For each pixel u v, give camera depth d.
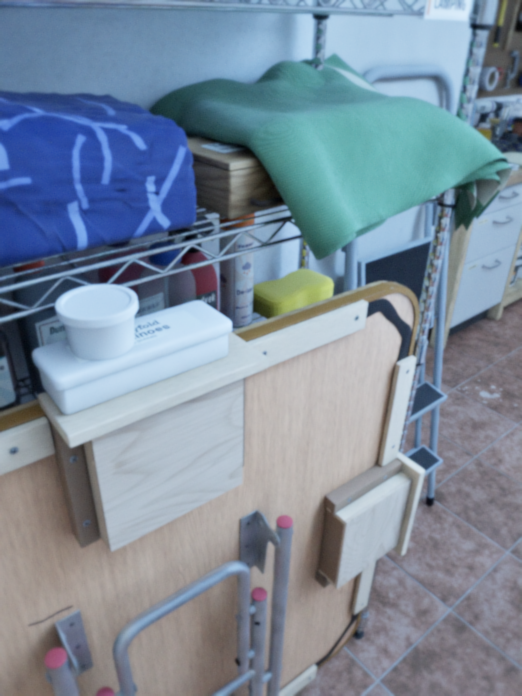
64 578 0.645
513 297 3.260
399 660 1.507
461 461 2.190
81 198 0.530
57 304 0.503
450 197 0.910
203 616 0.866
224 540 0.813
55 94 0.665
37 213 0.515
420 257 1.520
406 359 0.905
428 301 1.014
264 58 1.035
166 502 0.620
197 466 0.627
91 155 0.530
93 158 0.531
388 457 0.999
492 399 2.550
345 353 0.803
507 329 3.123
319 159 0.681
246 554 0.861
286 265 1.309
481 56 0.808
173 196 0.593
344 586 1.153
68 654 0.651
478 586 1.710
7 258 0.515
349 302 0.758
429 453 1.863
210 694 0.992
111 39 0.845
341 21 1.116
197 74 0.962
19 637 0.640
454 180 0.810
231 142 0.713
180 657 0.875
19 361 0.971
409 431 2.337
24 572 0.603
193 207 0.616
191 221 0.624
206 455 0.629
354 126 0.733
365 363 0.846
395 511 1.021
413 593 1.683
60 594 0.652
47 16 0.776
